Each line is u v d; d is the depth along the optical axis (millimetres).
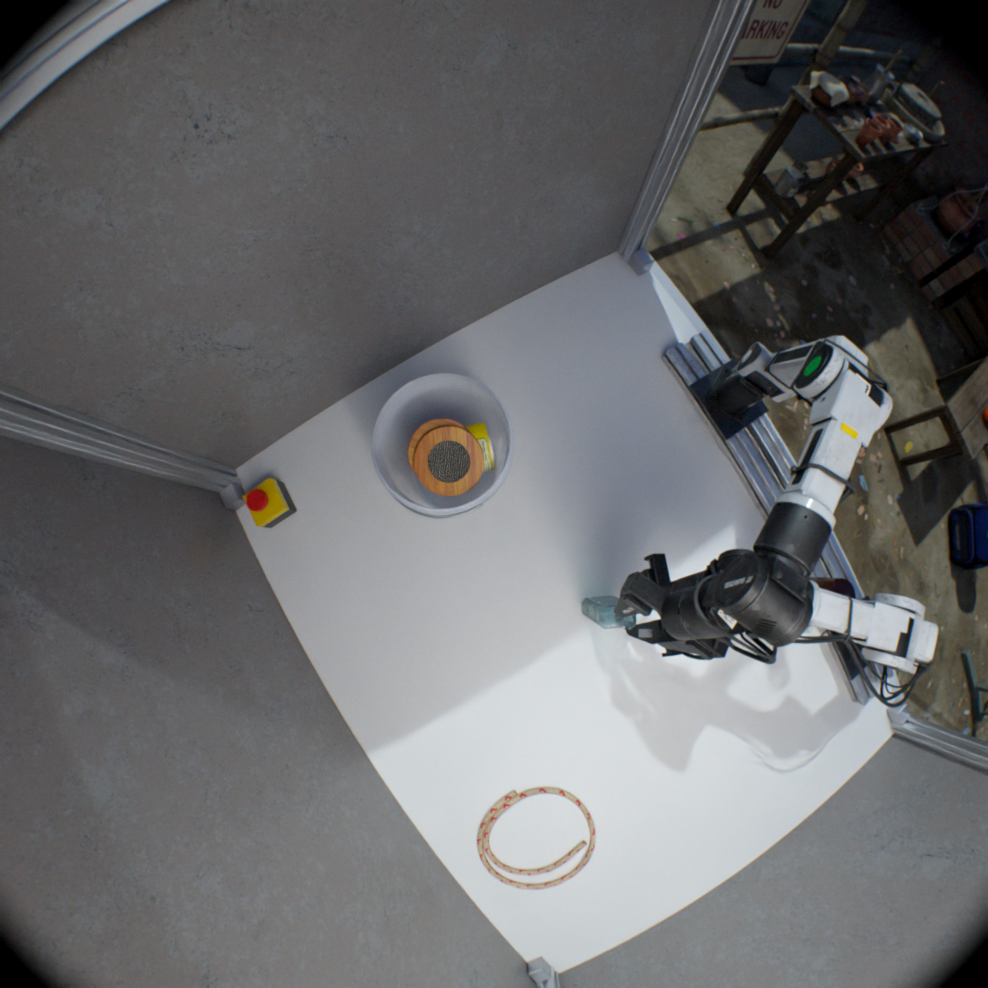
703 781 684
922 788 514
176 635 443
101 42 115
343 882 430
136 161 223
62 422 359
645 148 538
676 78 412
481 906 653
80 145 179
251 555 727
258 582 701
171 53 167
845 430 317
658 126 498
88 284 282
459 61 297
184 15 148
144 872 226
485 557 741
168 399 490
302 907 346
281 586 735
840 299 1782
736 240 1821
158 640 410
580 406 775
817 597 401
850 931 382
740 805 675
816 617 409
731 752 690
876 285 1805
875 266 1823
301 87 253
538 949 637
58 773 213
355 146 337
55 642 276
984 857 307
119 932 169
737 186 1871
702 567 736
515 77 339
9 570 257
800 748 687
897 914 349
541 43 307
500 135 410
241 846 339
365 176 378
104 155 200
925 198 1695
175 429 551
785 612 293
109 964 143
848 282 1801
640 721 702
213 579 579
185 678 419
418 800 685
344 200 392
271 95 245
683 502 751
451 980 436
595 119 443
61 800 201
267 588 720
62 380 341
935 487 1655
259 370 564
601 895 654
